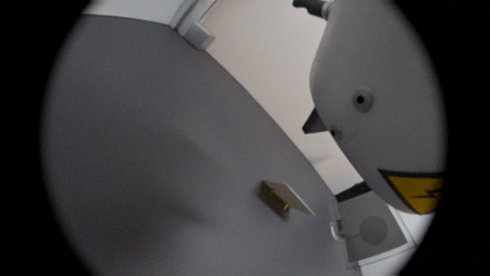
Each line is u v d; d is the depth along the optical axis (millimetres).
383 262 216
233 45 219
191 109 108
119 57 72
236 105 184
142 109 72
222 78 205
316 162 347
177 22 171
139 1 92
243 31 202
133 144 58
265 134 204
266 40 206
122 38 81
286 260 86
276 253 84
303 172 251
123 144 53
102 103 52
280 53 216
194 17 165
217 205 77
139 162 56
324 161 341
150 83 87
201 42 191
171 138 79
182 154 79
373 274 212
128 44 85
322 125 66
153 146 66
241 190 100
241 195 97
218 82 184
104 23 69
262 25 192
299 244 111
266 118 258
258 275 63
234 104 181
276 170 164
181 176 70
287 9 168
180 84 115
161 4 123
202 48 207
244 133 155
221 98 162
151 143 66
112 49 69
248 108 213
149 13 121
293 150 281
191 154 84
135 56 86
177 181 67
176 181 66
